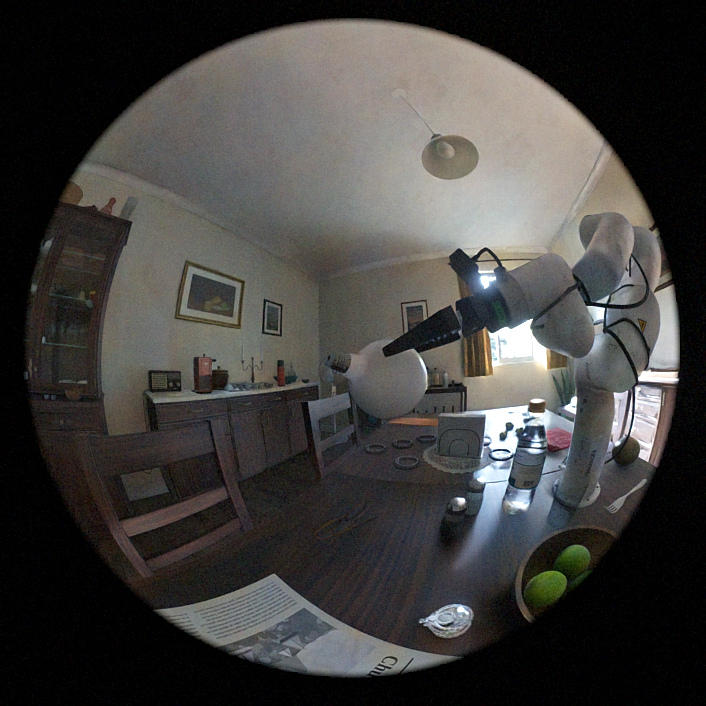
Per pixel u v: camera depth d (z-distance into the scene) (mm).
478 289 234
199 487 857
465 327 208
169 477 706
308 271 3044
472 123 562
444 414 554
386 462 528
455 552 159
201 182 971
